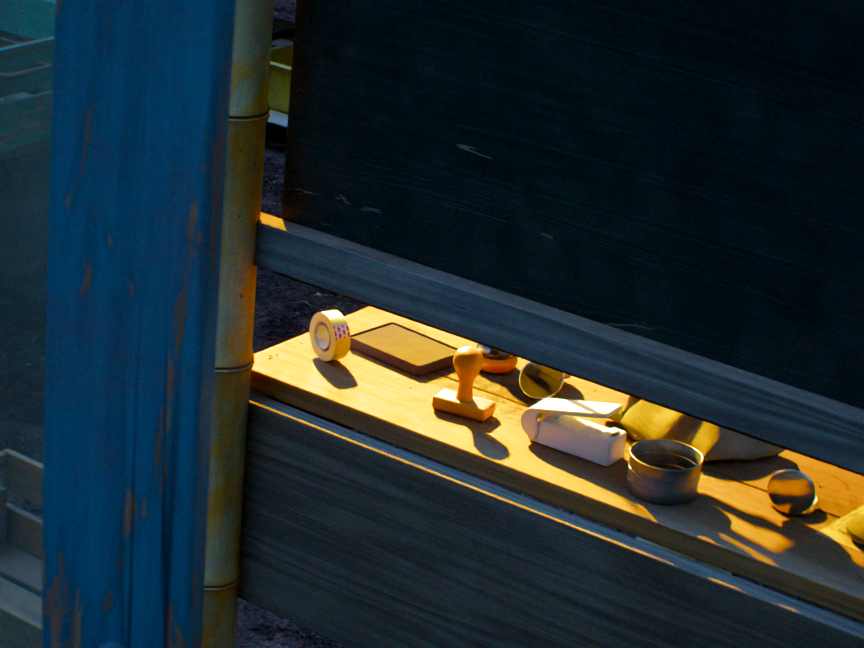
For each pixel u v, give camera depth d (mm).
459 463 2223
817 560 2043
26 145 4378
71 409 931
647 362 2017
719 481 2192
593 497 2135
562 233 2071
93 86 877
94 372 923
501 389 2367
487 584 2210
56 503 949
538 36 2029
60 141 888
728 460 2242
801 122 1887
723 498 2156
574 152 2039
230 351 2295
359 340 2436
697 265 1990
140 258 900
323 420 2314
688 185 1974
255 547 2396
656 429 2256
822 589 2000
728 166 1943
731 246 1963
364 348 2427
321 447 2298
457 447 2220
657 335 2036
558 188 2060
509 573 2189
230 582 2405
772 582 2032
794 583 2017
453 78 2100
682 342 2021
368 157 2188
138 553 951
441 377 2387
